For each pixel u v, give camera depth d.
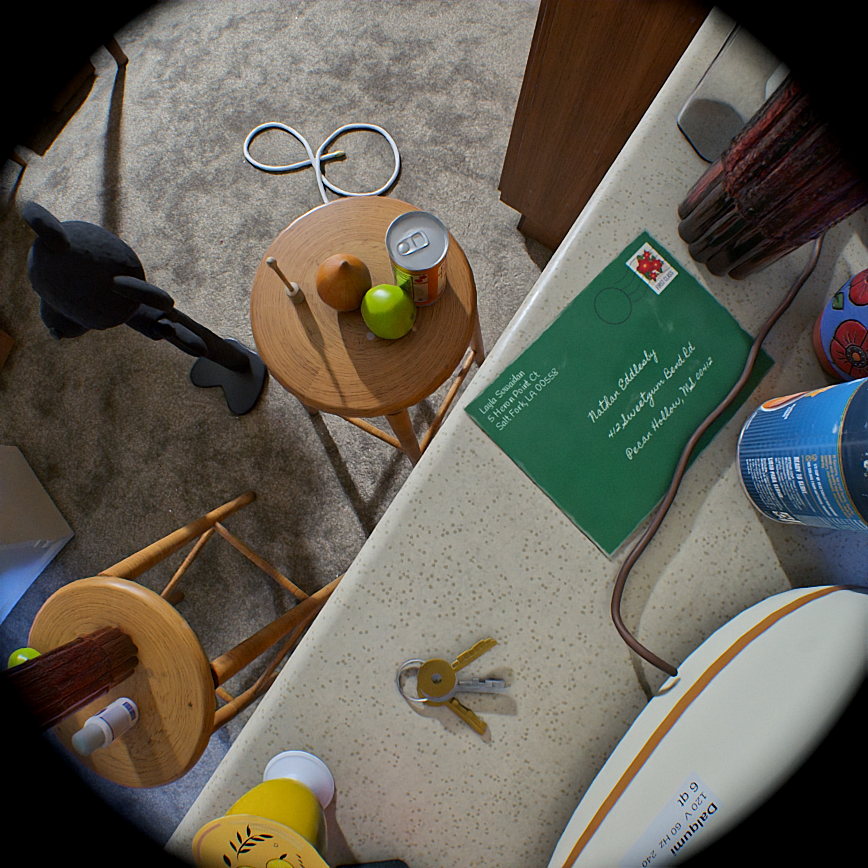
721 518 0.274
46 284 0.498
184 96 1.310
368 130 1.292
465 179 1.274
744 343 0.286
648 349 0.284
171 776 0.524
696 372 0.282
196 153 1.285
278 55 1.327
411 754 0.258
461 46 1.329
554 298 0.289
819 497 0.212
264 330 0.589
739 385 0.276
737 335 0.286
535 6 1.352
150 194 1.270
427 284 0.527
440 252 0.491
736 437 0.280
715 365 0.283
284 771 0.252
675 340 0.284
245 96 1.308
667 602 0.269
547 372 0.282
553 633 0.267
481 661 0.265
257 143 1.288
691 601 0.269
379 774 0.257
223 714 0.808
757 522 0.274
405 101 1.303
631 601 0.269
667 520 0.274
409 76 1.314
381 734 0.260
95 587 0.551
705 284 0.291
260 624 1.139
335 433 1.193
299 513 1.171
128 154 1.287
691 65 0.312
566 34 0.647
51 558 1.144
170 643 0.544
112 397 1.203
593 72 0.685
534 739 0.260
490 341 1.221
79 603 0.548
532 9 1.350
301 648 0.269
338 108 1.301
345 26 1.340
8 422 1.194
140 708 0.535
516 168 1.029
